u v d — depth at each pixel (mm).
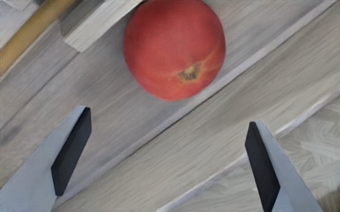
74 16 119
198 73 175
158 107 279
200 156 279
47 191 69
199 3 163
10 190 60
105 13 116
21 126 227
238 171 276
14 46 116
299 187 69
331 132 244
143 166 307
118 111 261
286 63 267
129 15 192
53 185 73
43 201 67
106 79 227
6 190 60
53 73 202
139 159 312
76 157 86
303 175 244
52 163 72
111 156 311
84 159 296
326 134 245
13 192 59
